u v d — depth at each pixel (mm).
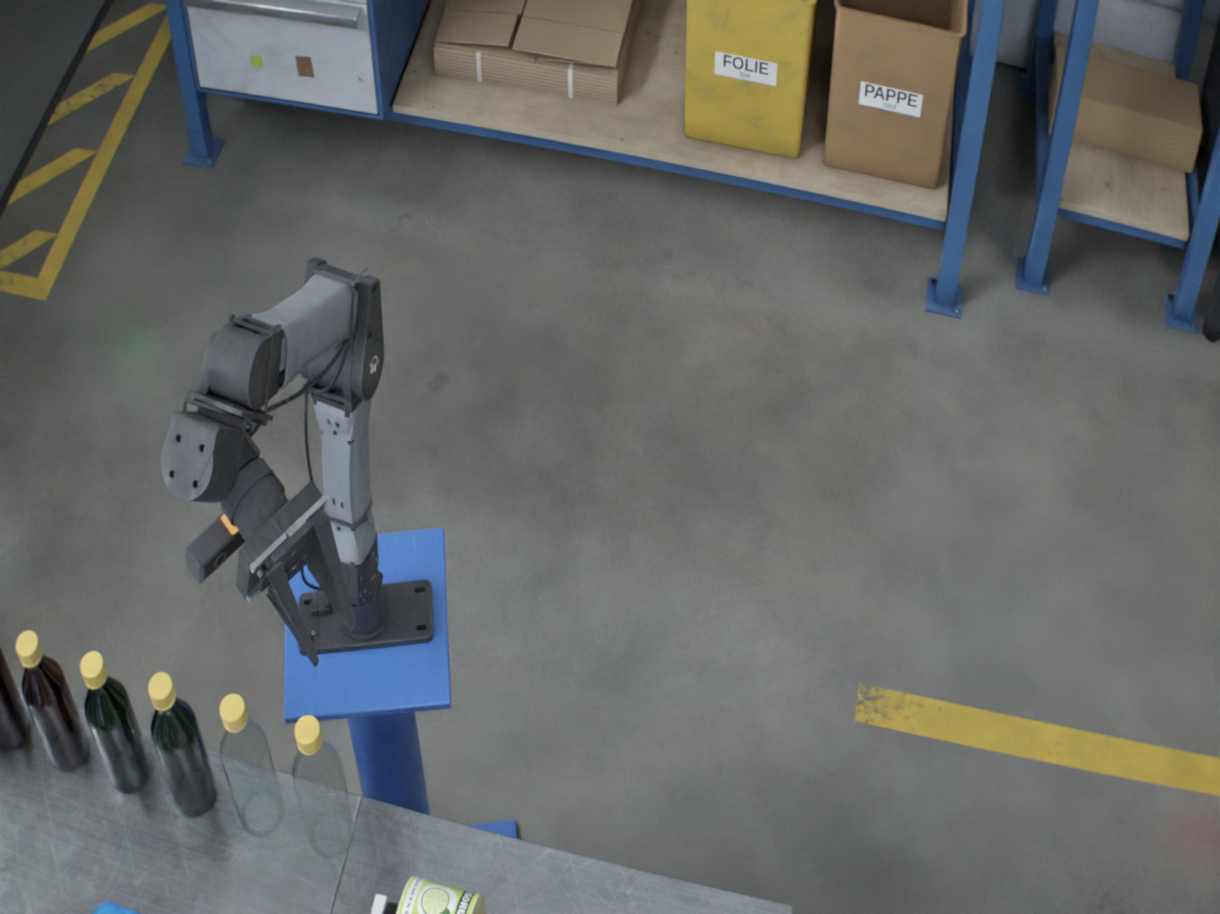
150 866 1823
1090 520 3157
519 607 3058
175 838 1843
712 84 3374
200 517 3171
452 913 1554
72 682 2962
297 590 2095
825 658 2993
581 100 3555
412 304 3472
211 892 1807
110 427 3296
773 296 3481
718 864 2771
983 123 3123
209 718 2925
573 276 3513
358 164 3710
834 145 3397
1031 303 3475
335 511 1899
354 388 1780
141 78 3899
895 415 3304
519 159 3712
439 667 2033
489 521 3165
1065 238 3585
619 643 3015
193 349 3410
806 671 2979
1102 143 3479
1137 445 3260
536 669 2985
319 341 1669
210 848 1838
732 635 3023
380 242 3573
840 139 3382
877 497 3192
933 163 3357
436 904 1561
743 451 3255
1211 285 3513
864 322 3441
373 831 1853
